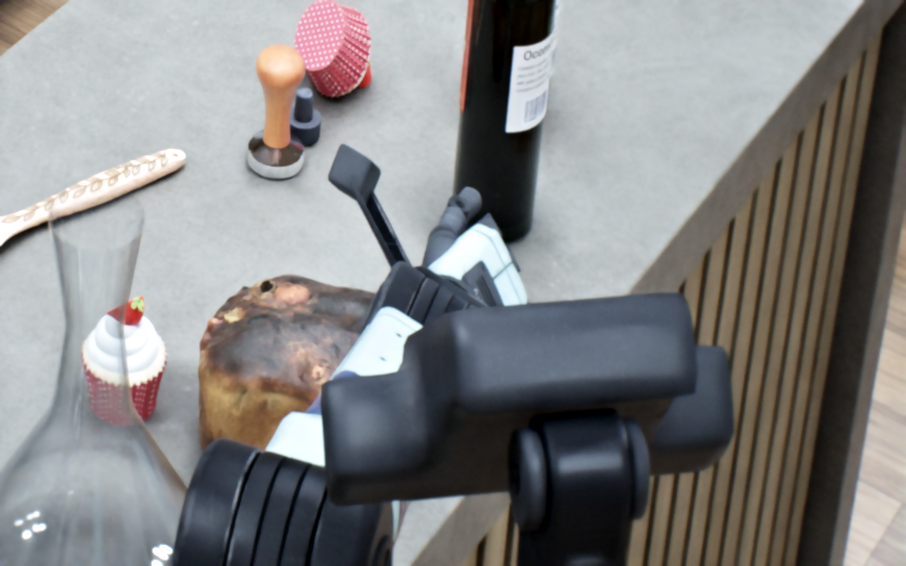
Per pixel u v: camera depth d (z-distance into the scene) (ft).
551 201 7.872
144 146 7.962
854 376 10.103
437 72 8.333
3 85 8.153
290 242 7.660
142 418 7.054
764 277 9.078
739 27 8.616
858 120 9.536
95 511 6.799
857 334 10.035
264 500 4.246
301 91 7.986
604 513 3.512
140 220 7.697
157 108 8.109
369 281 7.548
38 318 7.349
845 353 10.094
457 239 6.063
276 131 7.856
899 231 9.980
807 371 9.857
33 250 7.568
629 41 8.521
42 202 7.651
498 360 3.511
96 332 7.020
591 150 8.072
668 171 8.015
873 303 9.953
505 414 3.580
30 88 8.150
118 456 6.955
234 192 7.820
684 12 8.663
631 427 3.544
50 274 7.493
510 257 6.116
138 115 8.077
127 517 6.789
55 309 7.381
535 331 3.529
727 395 3.787
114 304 7.411
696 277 8.444
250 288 6.997
